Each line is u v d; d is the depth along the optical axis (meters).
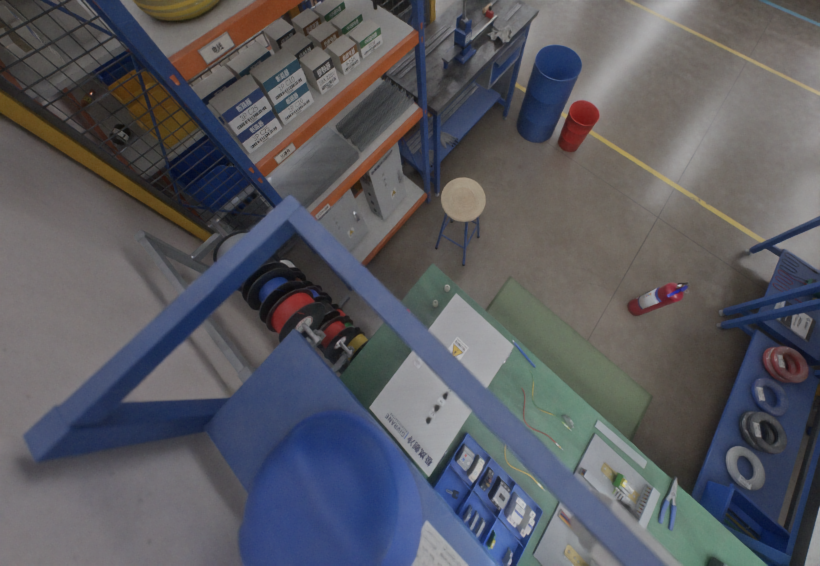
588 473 0.968
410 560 0.411
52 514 0.286
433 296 1.231
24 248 0.519
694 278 2.125
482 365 0.980
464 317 1.036
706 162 2.477
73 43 1.030
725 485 1.554
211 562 0.369
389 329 1.185
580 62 2.116
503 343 1.004
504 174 2.449
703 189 2.385
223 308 1.057
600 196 2.369
